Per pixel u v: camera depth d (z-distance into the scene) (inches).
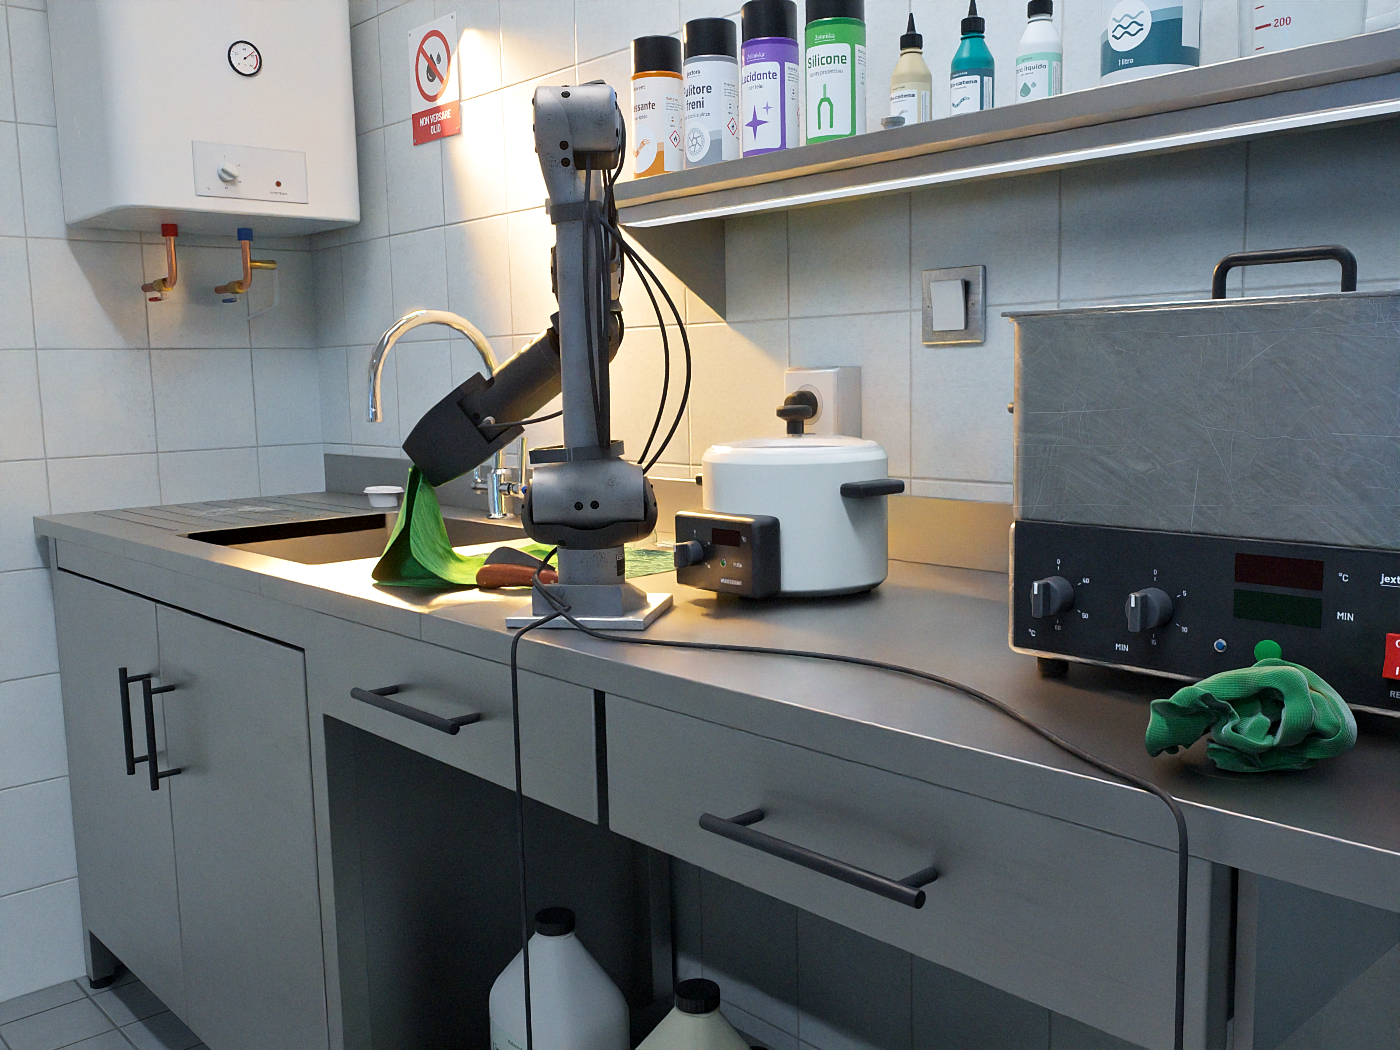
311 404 104.65
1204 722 28.33
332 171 89.45
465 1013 68.24
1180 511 33.80
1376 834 24.59
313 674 59.83
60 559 89.00
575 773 44.07
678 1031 52.87
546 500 46.59
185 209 82.95
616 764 42.24
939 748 31.43
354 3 94.29
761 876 37.47
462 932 67.70
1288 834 25.13
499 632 45.94
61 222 90.84
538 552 60.24
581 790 43.90
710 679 38.11
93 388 93.16
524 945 45.21
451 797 66.57
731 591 49.22
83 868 92.04
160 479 96.91
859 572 50.00
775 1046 71.23
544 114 44.42
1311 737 28.10
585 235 44.50
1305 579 31.42
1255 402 32.02
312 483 105.25
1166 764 29.14
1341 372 30.41
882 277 60.07
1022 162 45.16
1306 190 45.42
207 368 98.67
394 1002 65.21
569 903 72.48
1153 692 35.47
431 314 77.20
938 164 47.62
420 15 87.73
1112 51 43.28
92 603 84.01
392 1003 65.14
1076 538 36.10
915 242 58.44
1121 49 42.94
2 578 90.06
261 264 94.57
